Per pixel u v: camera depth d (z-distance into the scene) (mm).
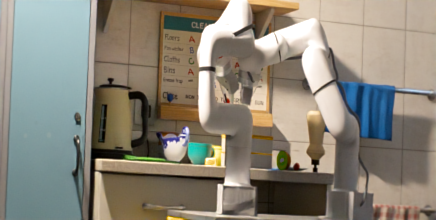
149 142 4201
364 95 4439
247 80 3767
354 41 4521
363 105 4436
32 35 3611
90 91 3671
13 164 3578
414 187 4594
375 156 4538
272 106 4391
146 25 4227
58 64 3637
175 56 4247
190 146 3874
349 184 3621
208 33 3472
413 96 4605
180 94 4249
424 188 4610
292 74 4424
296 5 4218
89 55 3673
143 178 3667
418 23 4624
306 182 3840
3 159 3568
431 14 4646
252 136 3868
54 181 3621
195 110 4220
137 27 4215
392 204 4558
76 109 3653
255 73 3764
